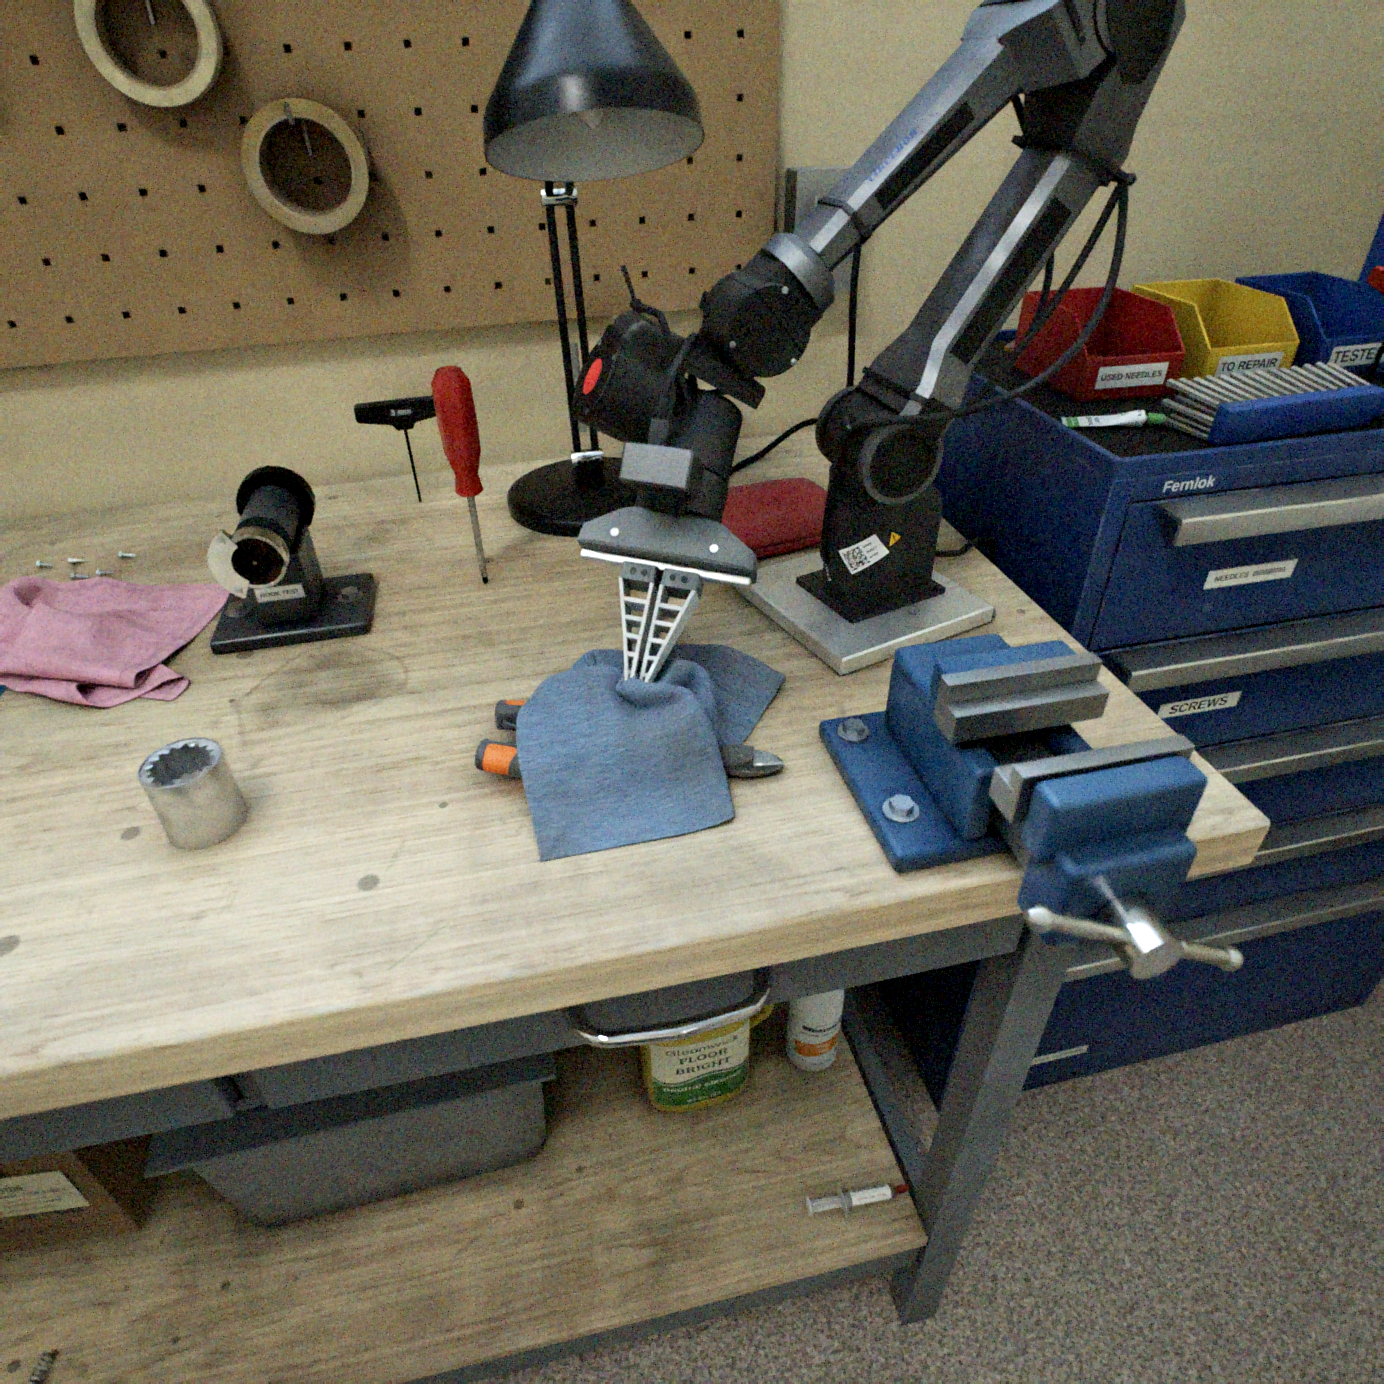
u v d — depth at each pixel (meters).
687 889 0.488
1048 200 0.556
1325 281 0.962
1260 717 0.933
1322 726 0.968
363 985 0.442
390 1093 0.865
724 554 0.559
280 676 0.667
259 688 0.655
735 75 0.836
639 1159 1.011
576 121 0.585
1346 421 0.775
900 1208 0.960
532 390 0.986
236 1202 0.903
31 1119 0.512
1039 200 0.557
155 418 0.917
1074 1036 1.252
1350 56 0.967
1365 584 0.852
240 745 0.600
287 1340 0.872
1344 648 0.848
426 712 0.625
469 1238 0.946
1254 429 0.751
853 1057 1.147
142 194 0.806
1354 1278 1.102
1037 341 0.906
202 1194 0.989
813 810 0.535
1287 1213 1.168
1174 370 0.854
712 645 0.640
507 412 0.994
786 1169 0.998
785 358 0.558
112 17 0.715
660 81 0.488
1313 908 1.144
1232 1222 1.161
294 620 0.706
